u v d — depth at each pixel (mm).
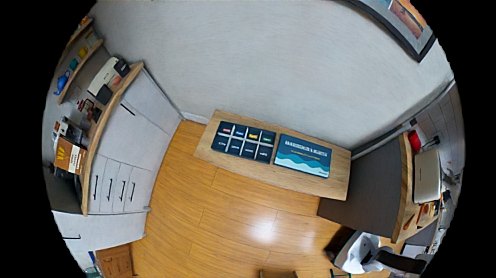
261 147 753
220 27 314
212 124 808
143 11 154
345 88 394
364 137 604
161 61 521
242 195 1086
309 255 851
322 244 886
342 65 311
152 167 977
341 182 676
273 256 872
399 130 316
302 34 273
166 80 715
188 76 638
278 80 513
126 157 638
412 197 195
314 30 242
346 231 908
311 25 230
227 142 763
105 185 415
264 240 938
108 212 396
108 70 361
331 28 208
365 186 544
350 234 781
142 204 843
